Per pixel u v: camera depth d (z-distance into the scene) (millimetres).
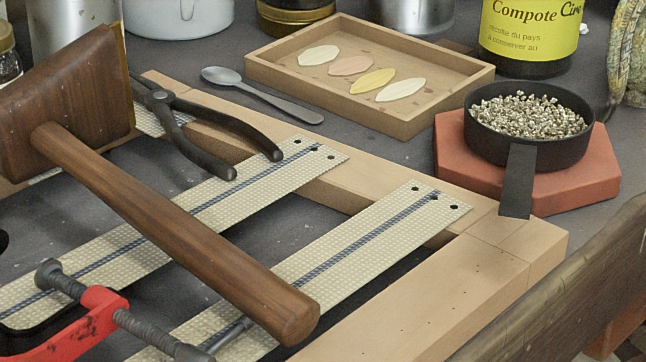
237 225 701
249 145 748
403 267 667
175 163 767
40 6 793
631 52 830
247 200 684
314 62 905
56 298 592
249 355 556
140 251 633
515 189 627
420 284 616
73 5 788
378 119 810
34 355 526
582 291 705
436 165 750
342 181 711
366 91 862
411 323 585
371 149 792
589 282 709
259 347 562
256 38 958
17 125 660
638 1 791
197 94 813
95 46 685
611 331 948
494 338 619
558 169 732
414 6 955
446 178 739
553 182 721
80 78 681
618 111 856
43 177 700
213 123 766
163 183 743
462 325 592
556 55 886
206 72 885
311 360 557
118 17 823
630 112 855
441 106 826
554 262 666
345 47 937
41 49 815
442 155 748
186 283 646
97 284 604
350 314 590
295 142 749
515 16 868
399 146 797
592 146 765
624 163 786
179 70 898
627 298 790
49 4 788
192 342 563
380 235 654
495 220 675
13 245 675
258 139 735
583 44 967
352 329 579
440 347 581
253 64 877
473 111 769
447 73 898
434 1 957
